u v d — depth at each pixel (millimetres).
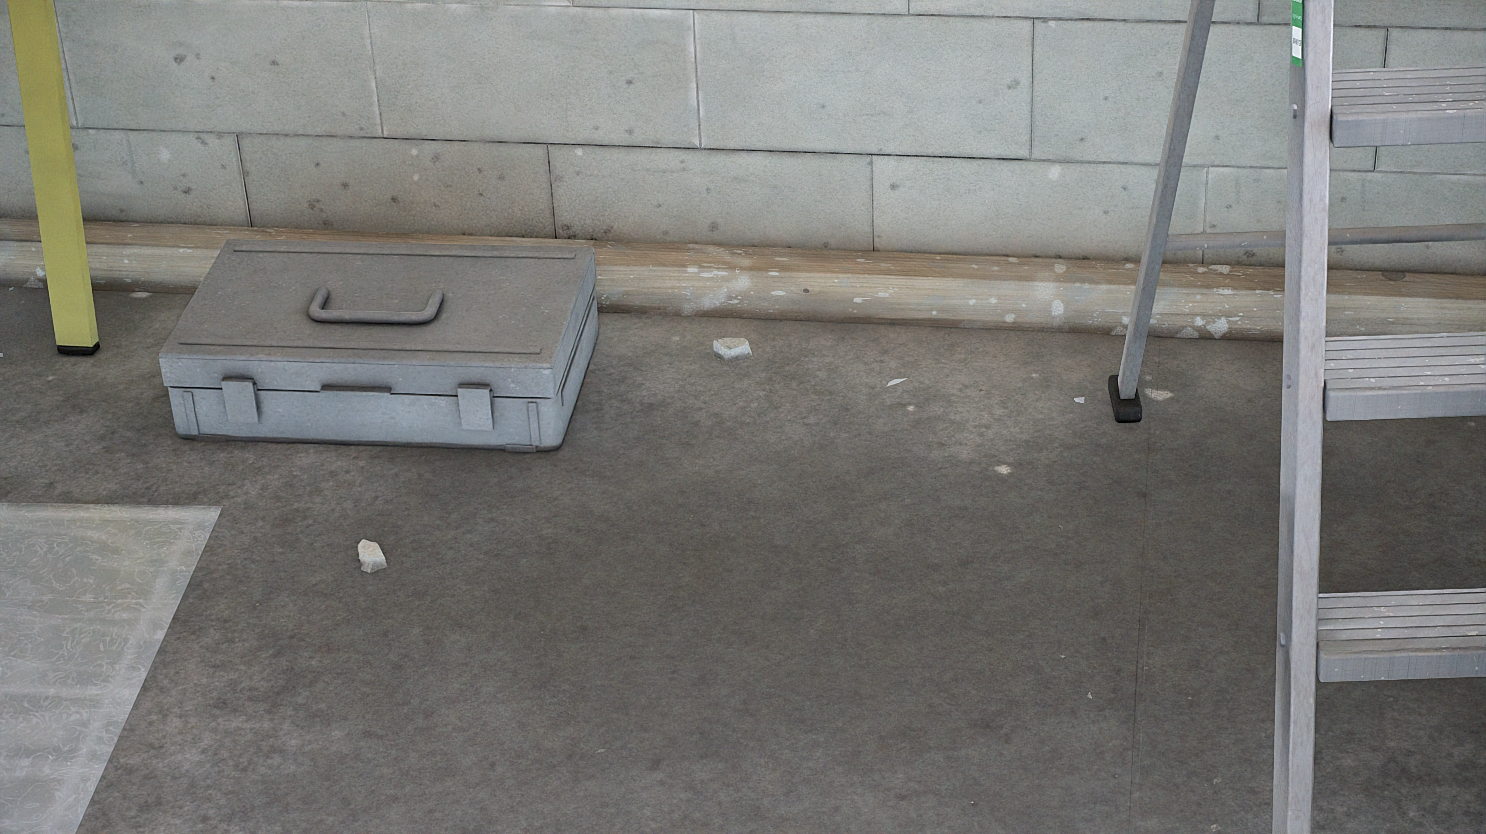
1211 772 2687
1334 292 3353
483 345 3226
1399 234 3009
